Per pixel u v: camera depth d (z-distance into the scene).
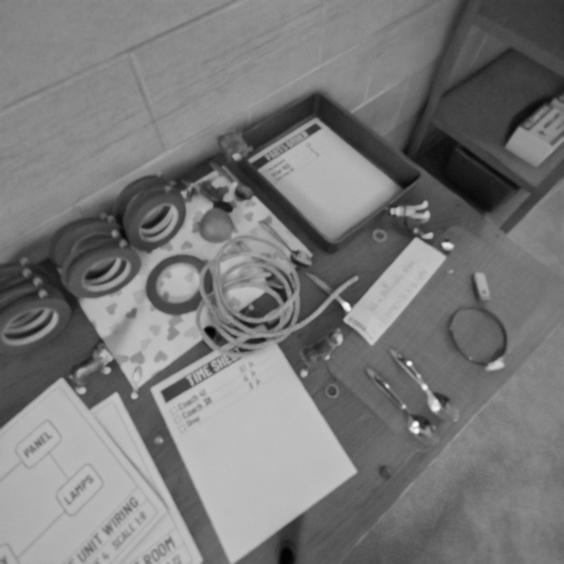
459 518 1.186
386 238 0.751
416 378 0.624
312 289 0.706
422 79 1.234
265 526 0.543
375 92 1.102
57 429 0.598
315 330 0.672
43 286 0.604
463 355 0.644
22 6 0.449
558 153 1.275
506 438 1.285
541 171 1.242
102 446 0.588
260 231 0.759
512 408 1.327
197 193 0.767
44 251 0.725
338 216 0.769
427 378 0.634
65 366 0.643
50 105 0.548
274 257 0.734
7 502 0.555
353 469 0.575
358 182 0.807
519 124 1.333
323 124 0.879
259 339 0.662
